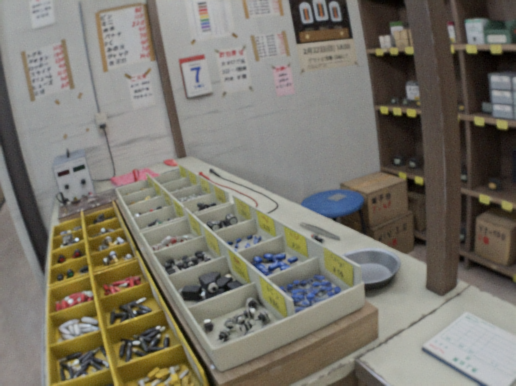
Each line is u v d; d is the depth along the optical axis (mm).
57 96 1470
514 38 1276
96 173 1621
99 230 1005
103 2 1449
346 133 2132
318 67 1965
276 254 643
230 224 753
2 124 1383
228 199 829
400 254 673
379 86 2130
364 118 2164
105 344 470
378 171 2231
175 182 1069
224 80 1772
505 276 1716
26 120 1432
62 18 1390
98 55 1504
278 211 964
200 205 840
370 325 470
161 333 568
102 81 1540
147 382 466
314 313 442
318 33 1918
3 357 1706
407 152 2334
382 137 2218
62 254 878
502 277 1716
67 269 797
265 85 1866
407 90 2141
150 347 523
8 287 2512
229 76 1777
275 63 1861
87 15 1435
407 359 435
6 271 2794
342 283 512
